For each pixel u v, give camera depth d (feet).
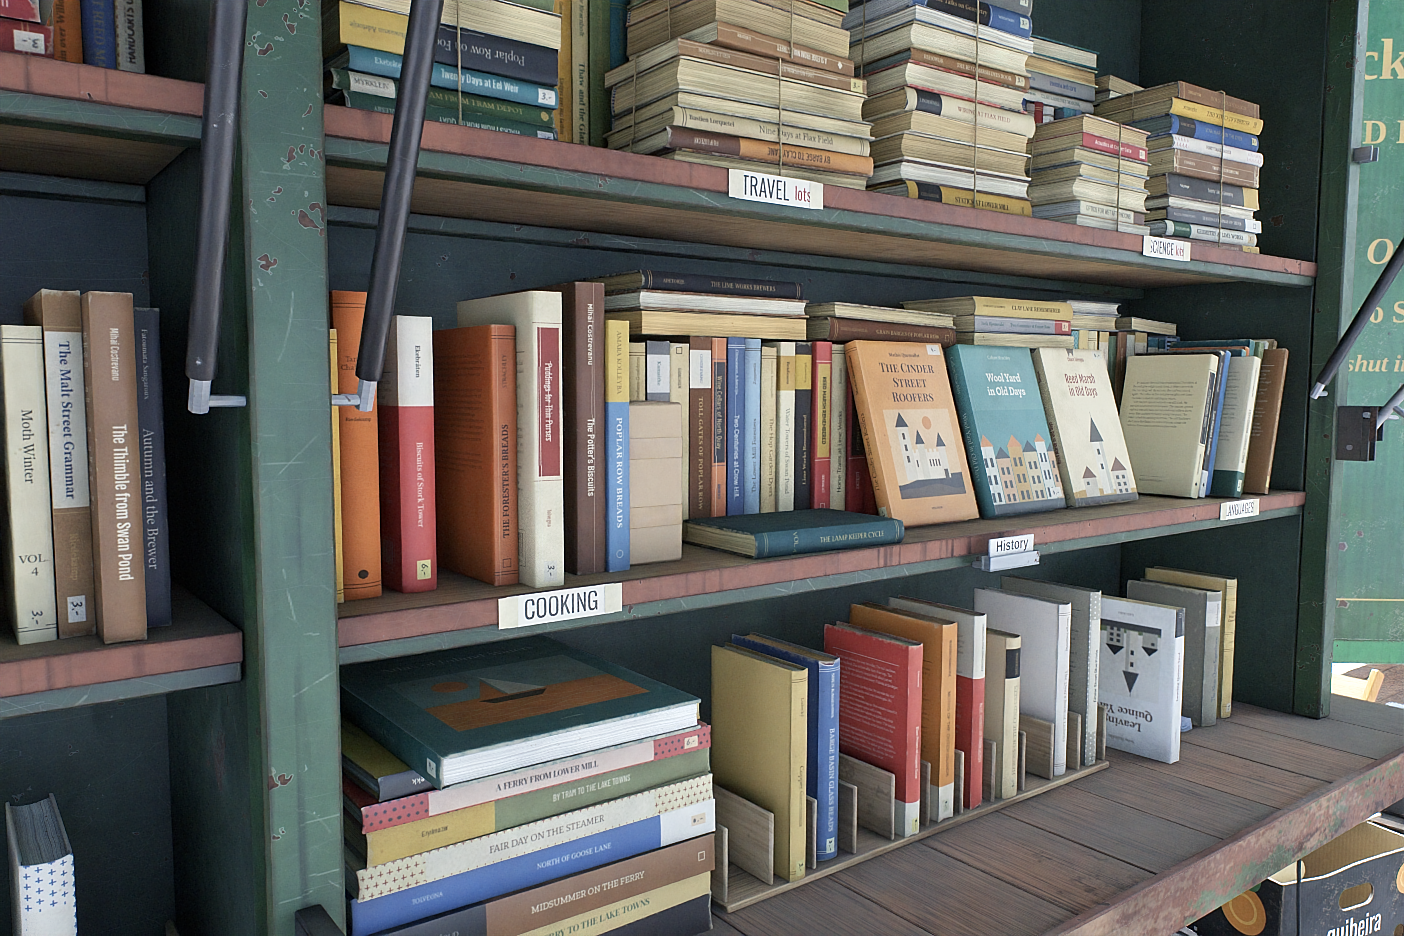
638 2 3.231
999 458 4.159
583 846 2.896
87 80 1.980
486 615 2.558
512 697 2.897
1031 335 4.601
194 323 1.974
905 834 3.798
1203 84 5.521
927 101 3.527
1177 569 5.489
